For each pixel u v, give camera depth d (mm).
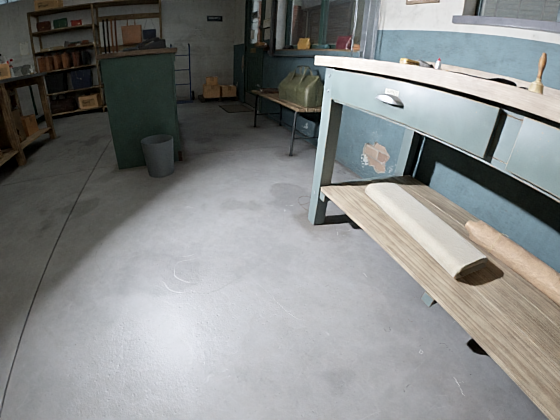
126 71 1604
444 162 1303
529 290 705
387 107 782
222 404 631
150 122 1870
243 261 1162
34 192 1571
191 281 1035
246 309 939
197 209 1505
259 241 1290
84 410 540
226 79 5161
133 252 1149
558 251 775
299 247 1266
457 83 509
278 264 1158
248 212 1508
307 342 829
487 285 740
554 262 792
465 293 715
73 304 850
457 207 1211
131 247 1178
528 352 507
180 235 1289
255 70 3917
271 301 978
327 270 1138
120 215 1401
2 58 1654
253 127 3145
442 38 1115
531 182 416
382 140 1741
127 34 3833
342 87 976
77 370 637
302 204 1612
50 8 2906
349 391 677
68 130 3103
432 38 1170
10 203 1420
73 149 2389
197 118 3512
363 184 1360
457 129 568
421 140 1426
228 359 759
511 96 399
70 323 776
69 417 510
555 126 359
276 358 774
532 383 431
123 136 1835
